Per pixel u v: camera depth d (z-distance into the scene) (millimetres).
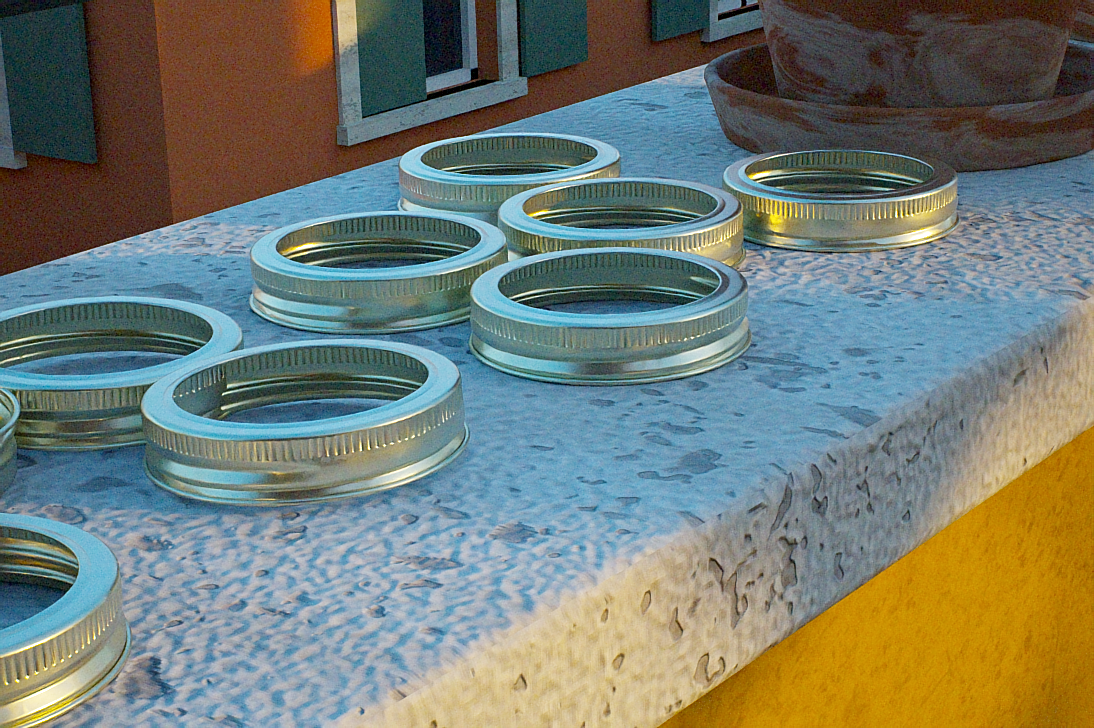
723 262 736
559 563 510
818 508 578
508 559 513
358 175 886
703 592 538
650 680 525
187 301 723
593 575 505
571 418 604
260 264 698
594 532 527
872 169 829
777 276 730
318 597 496
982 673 744
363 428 541
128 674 462
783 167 829
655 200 794
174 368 598
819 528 580
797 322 682
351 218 747
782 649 628
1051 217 792
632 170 880
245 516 544
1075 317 694
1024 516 750
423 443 553
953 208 776
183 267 762
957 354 647
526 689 484
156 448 558
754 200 767
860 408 605
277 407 620
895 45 864
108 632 458
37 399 585
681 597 530
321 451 538
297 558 518
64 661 444
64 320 661
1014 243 760
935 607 705
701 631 540
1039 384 679
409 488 558
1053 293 703
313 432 538
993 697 755
